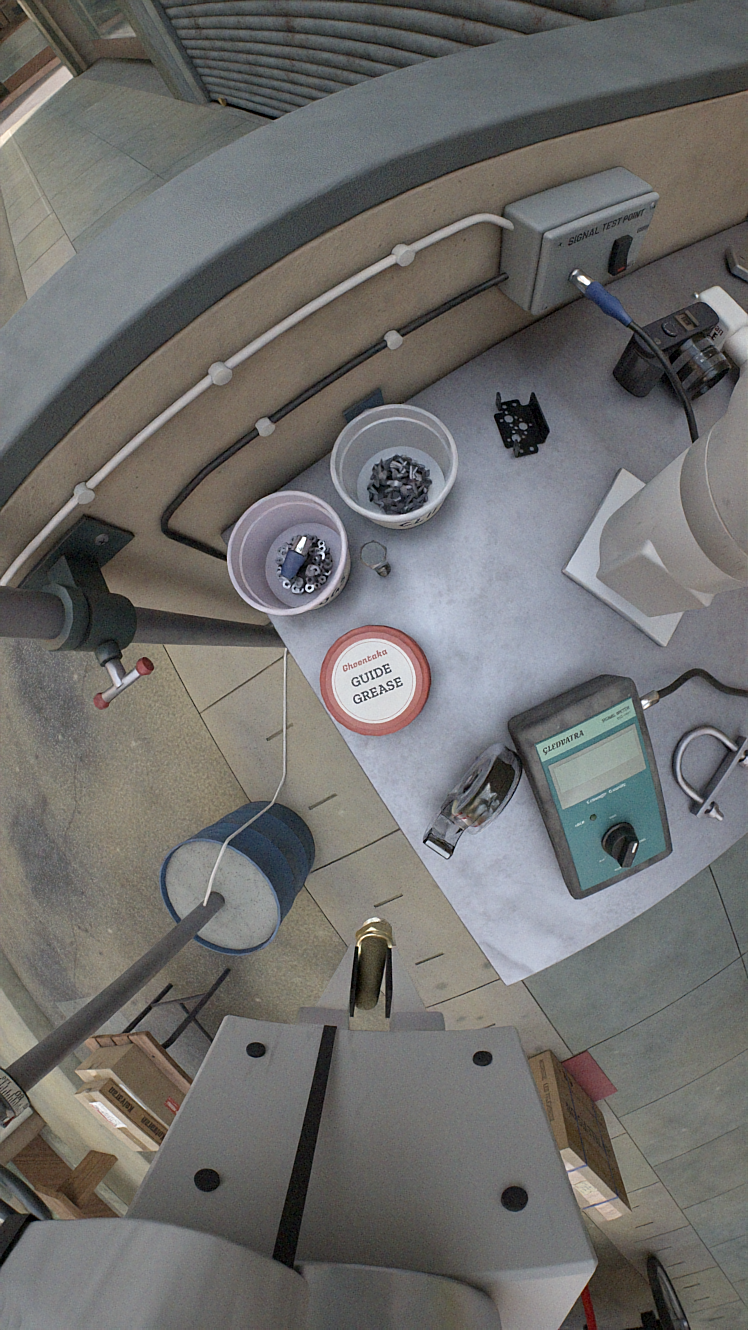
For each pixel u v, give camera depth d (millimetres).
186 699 1291
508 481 358
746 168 193
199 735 1272
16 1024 1319
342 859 1138
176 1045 1232
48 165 2151
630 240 212
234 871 871
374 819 1125
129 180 1707
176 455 295
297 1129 65
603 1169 505
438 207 195
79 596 275
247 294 204
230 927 864
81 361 185
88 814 1370
